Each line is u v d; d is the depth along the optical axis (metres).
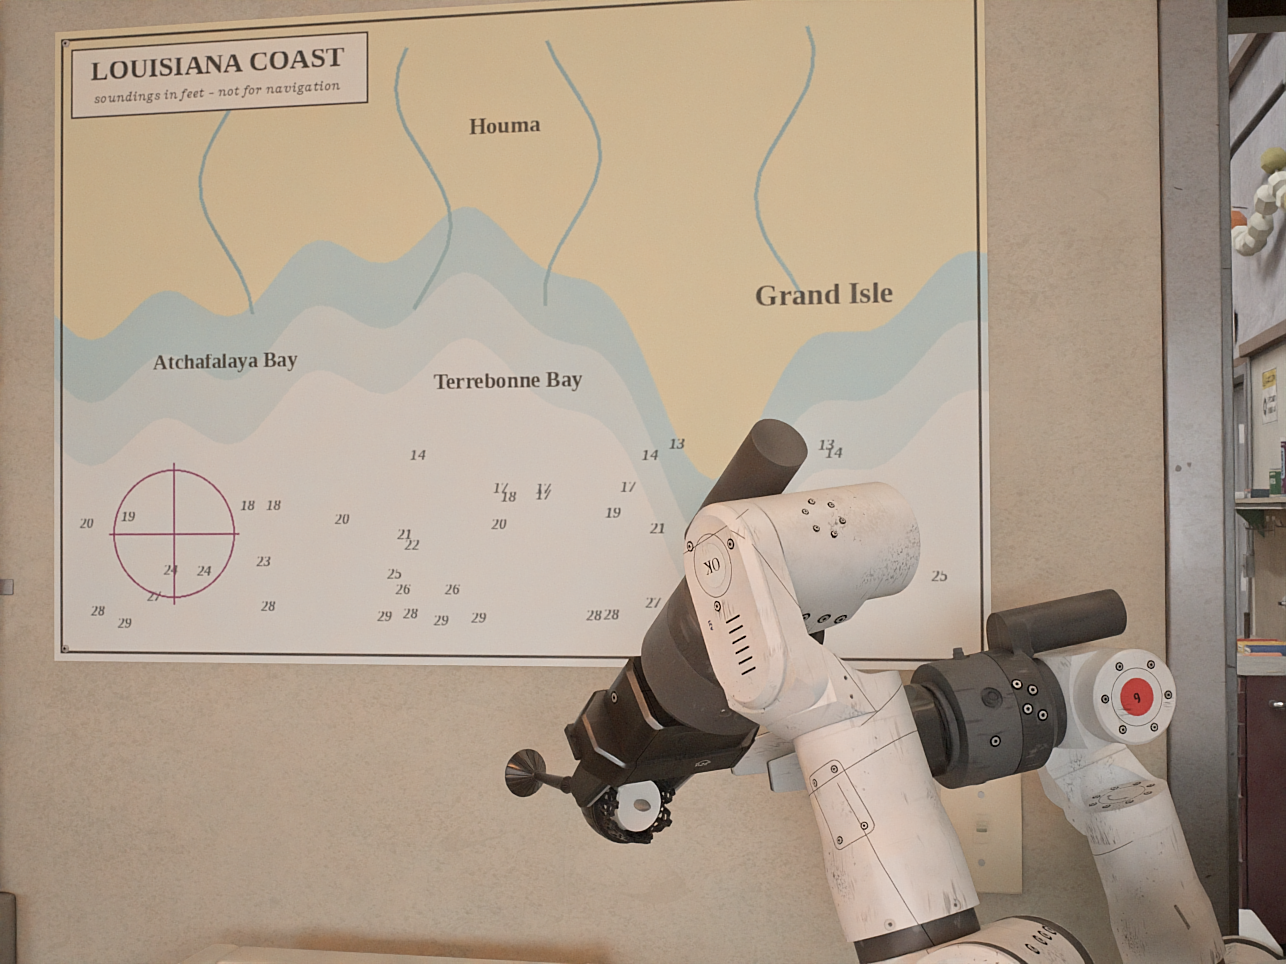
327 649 1.624
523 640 1.590
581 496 1.582
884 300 1.536
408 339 1.614
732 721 0.981
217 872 1.644
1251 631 8.191
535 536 1.590
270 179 1.641
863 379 1.538
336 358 1.627
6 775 1.685
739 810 1.556
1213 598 1.475
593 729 1.028
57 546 1.675
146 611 1.657
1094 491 1.505
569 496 1.584
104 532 1.666
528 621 1.589
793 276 1.551
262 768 1.638
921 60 1.534
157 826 1.656
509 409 1.596
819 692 0.873
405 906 1.611
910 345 1.531
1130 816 1.189
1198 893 1.200
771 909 1.550
